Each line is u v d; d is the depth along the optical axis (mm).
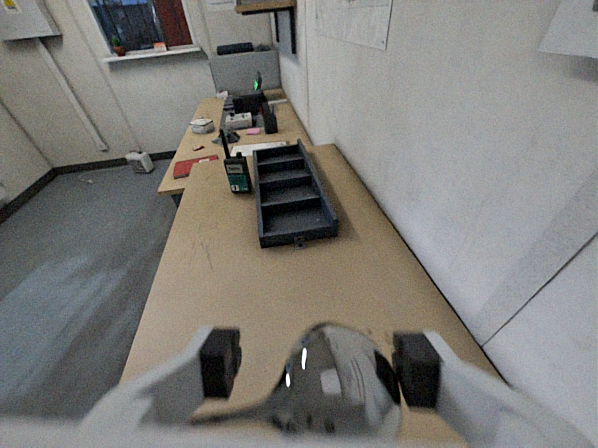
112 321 1432
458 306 386
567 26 182
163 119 2802
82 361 1272
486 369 327
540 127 233
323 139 1070
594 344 218
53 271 1779
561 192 225
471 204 329
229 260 513
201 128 1532
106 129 2783
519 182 261
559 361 250
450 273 392
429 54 361
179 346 386
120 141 2886
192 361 77
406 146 457
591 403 228
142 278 1658
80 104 2583
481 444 64
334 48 753
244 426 304
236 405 321
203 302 442
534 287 261
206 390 82
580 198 210
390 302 411
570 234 221
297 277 466
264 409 76
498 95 269
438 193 390
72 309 1519
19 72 2357
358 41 580
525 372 289
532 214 253
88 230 2114
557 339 248
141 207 2314
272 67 2213
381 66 499
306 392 71
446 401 72
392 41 448
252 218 613
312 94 1140
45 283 1699
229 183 683
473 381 65
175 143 2992
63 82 2423
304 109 1393
